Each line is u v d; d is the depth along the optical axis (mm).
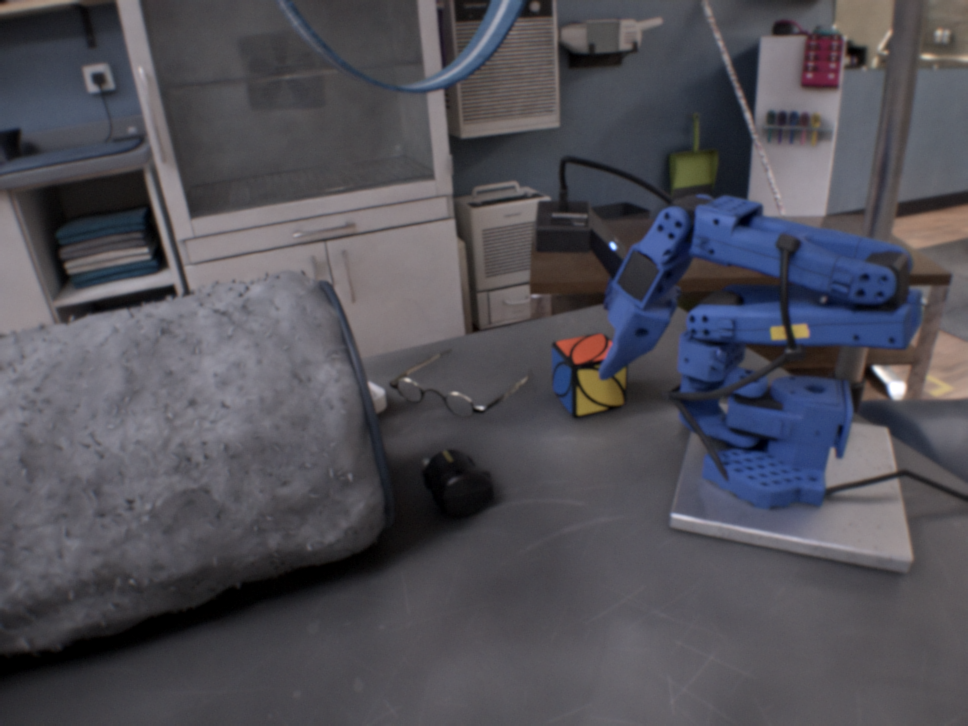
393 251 1952
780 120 2526
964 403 872
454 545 448
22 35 1830
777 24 2439
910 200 3573
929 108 3336
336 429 346
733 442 473
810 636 354
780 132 2547
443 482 458
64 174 1632
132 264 1914
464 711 333
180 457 317
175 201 1665
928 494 450
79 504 304
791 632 358
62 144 1990
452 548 446
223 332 350
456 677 352
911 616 357
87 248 1856
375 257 1939
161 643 381
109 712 337
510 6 308
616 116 2689
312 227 1832
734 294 454
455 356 709
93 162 1648
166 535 320
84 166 1643
